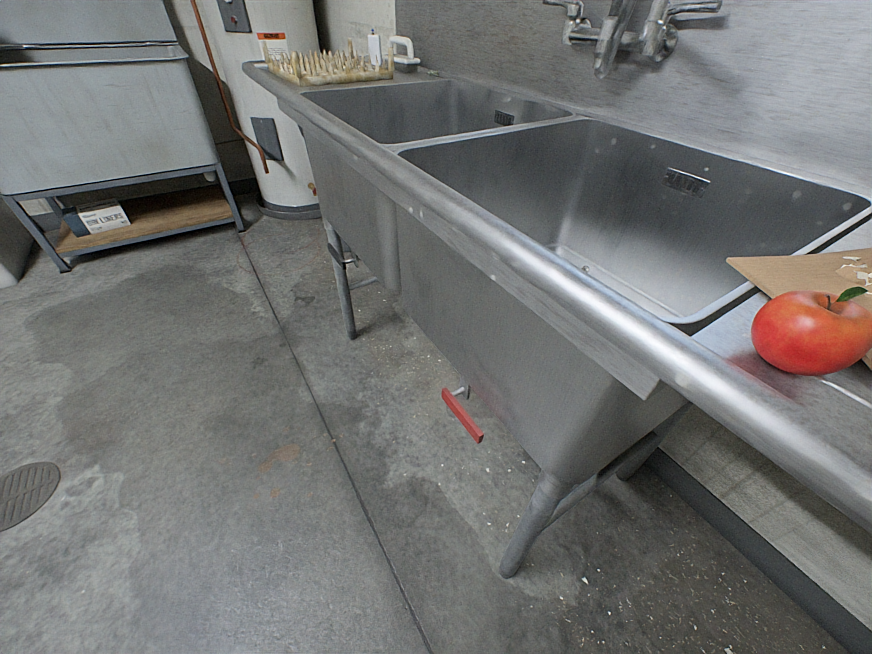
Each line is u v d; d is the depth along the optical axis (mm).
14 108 1453
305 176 2205
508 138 738
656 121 754
